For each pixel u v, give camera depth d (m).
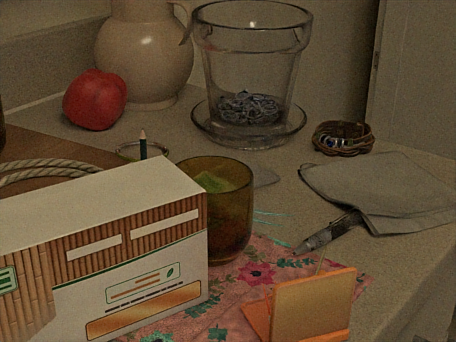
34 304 0.481
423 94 1.692
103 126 0.891
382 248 0.668
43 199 0.512
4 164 0.782
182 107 0.986
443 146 1.710
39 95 0.987
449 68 1.628
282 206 0.737
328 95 1.794
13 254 0.455
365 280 0.614
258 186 0.767
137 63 0.909
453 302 0.882
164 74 0.924
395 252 0.662
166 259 0.532
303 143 0.884
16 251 0.455
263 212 0.719
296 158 0.844
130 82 0.923
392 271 0.634
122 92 0.893
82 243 0.482
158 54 0.911
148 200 0.512
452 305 0.883
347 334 0.538
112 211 0.498
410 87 1.706
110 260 0.502
